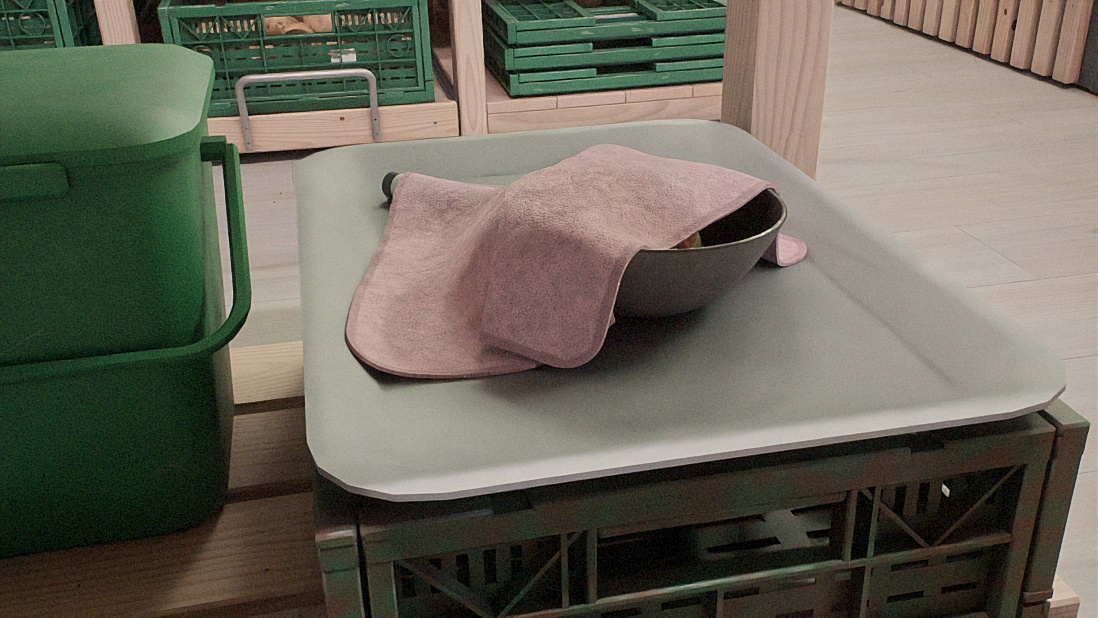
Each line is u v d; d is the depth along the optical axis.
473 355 0.491
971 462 0.427
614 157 0.545
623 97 1.855
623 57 1.833
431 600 0.411
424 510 0.387
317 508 0.390
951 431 0.427
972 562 0.467
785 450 0.417
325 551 0.378
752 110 0.761
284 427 0.693
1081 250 1.380
